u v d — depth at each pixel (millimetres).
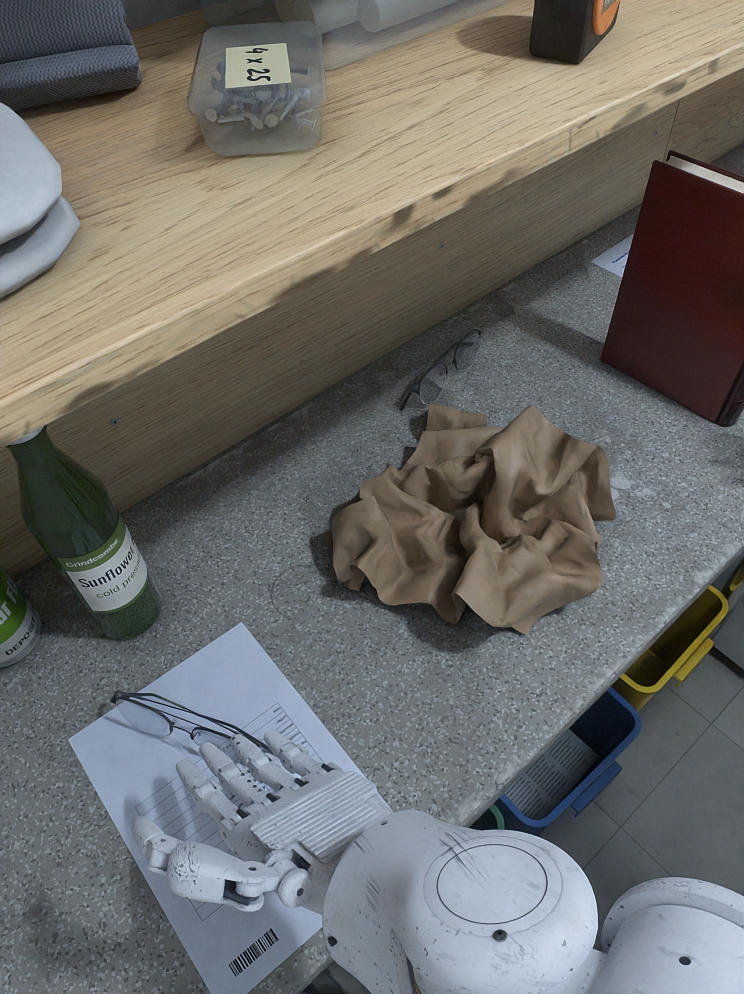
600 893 1285
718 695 1512
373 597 650
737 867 1303
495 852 292
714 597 1343
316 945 480
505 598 586
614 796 1391
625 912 283
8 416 244
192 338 278
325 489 730
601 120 371
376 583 623
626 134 921
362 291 763
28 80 357
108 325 264
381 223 309
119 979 470
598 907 1271
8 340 260
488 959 244
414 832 318
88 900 500
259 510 716
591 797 1137
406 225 321
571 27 387
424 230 772
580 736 1382
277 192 320
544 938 248
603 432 769
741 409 751
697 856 1318
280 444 771
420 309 850
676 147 1028
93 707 591
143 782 551
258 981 467
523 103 372
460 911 264
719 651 1575
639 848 1330
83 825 532
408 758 558
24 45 355
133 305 271
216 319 280
